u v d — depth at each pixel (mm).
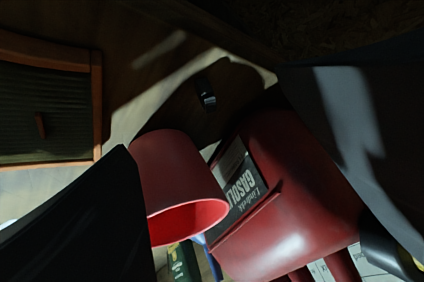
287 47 504
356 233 194
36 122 156
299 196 194
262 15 580
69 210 56
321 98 62
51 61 133
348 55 50
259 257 234
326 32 433
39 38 142
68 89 153
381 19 365
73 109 167
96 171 71
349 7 405
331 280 345
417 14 338
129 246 70
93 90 156
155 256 638
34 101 154
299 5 491
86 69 143
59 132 177
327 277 350
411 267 172
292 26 500
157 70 186
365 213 205
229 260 271
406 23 342
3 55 126
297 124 238
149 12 153
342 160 68
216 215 245
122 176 83
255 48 328
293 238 199
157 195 178
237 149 249
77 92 160
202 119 252
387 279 300
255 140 230
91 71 146
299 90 73
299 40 481
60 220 53
